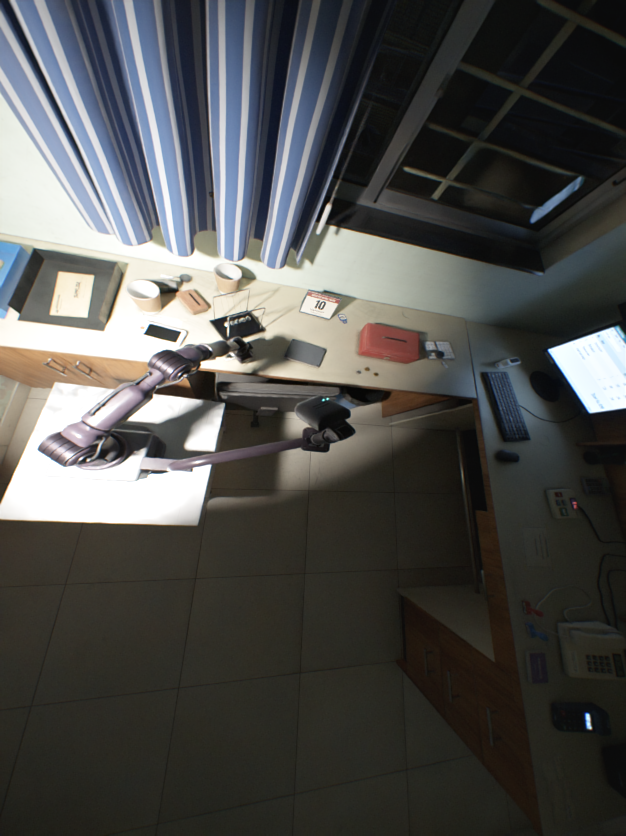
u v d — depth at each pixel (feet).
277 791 4.159
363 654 4.950
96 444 1.828
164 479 2.819
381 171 2.639
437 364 4.080
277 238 2.593
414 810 4.472
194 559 4.777
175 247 2.661
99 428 1.722
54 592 4.233
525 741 2.908
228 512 5.116
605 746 3.044
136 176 2.288
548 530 3.687
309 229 2.735
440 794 4.613
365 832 4.255
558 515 3.709
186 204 2.263
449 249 3.080
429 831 4.438
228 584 4.786
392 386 3.782
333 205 2.853
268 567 5.004
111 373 3.785
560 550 3.640
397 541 5.688
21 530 4.356
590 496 4.022
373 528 5.651
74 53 1.461
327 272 3.592
